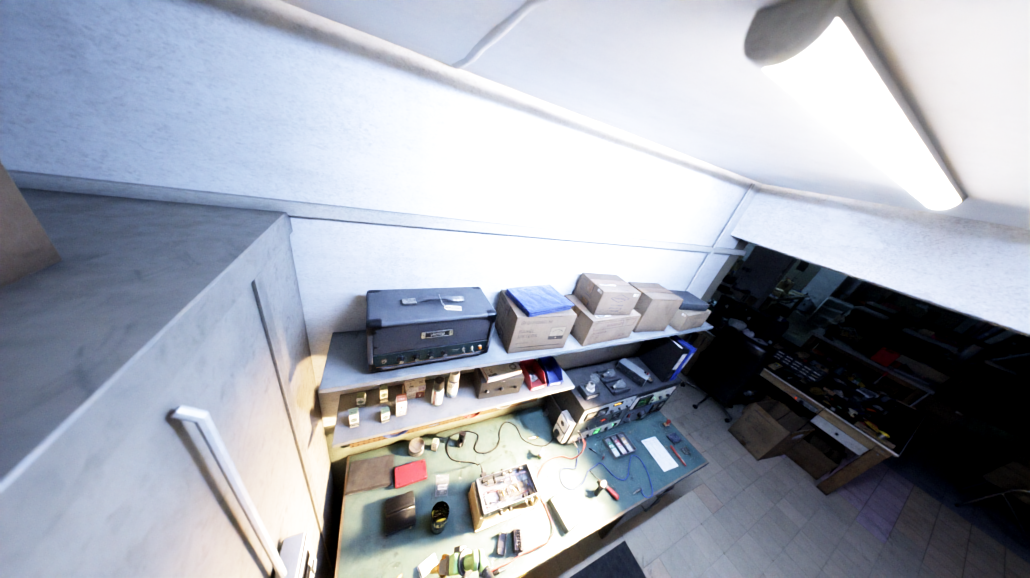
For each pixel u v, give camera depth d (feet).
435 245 3.264
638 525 7.029
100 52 1.688
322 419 3.948
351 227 2.785
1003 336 20.815
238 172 2.226
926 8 0.696
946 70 0.903
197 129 2.014
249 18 1.850
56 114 1.738
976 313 3.489
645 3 0.948
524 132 2.998
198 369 1.314
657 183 4.236
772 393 12.601
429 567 3.588
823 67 0.850
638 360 6.838
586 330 4.105
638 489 5.137
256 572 1.899
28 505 0.659
